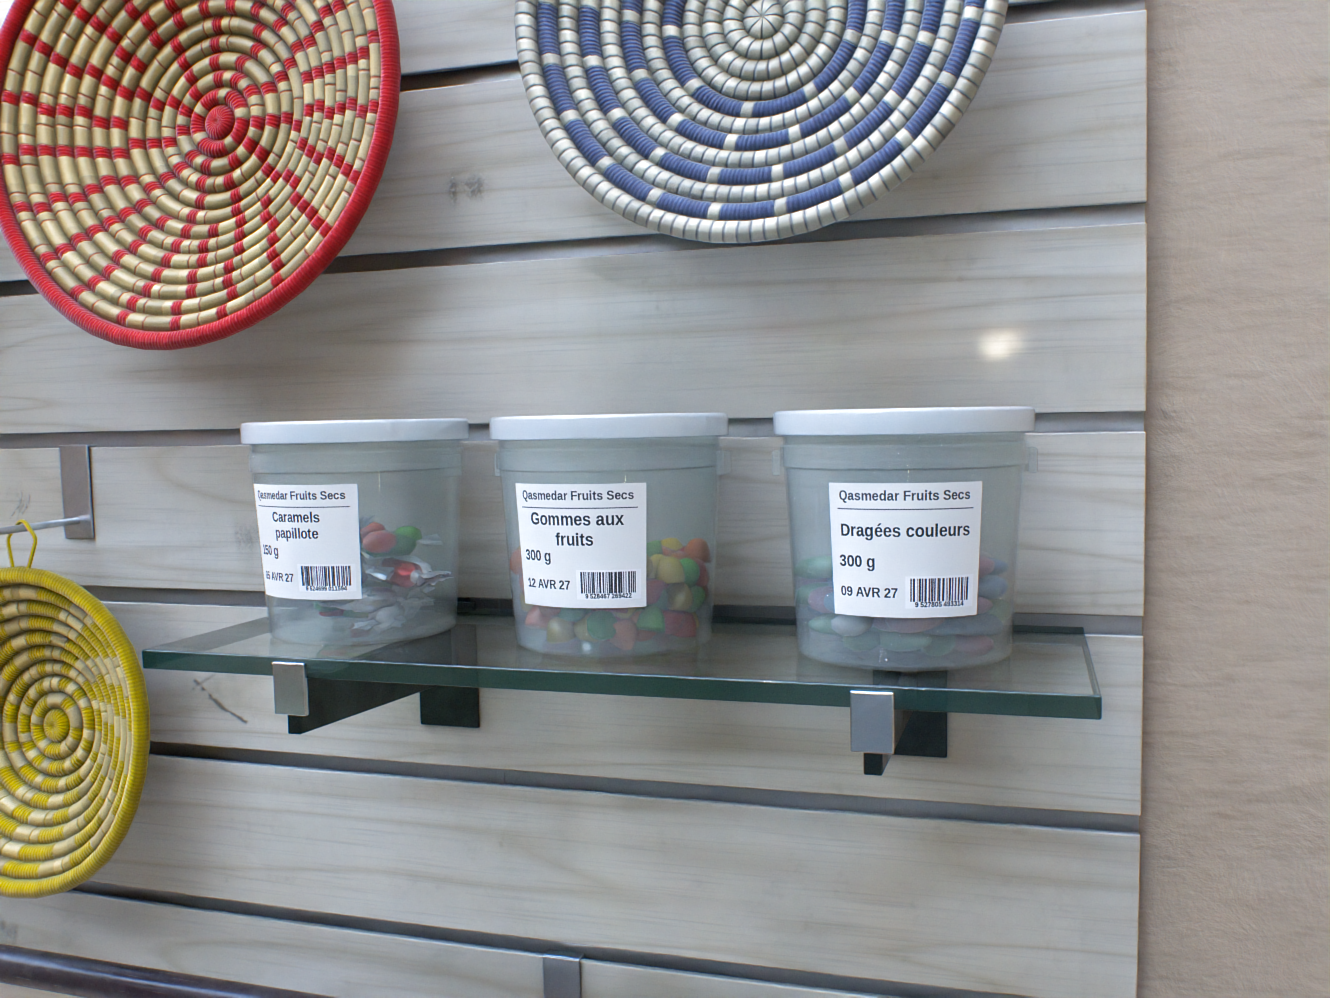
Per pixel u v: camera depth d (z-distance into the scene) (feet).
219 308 2.177
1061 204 1.975
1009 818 2.112
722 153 1.950
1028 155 1.985
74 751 2.550
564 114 1.989
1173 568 2.027
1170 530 2.023
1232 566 1.998
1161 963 2.082
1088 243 1.968
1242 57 1.934
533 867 2.361
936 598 1.648
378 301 2.369
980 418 1.618
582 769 2.313
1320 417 1.940
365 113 2.124
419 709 2.410
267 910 2.605
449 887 2.421
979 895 2.102
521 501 1.830
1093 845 2.037
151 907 2.656
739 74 2.003
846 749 2.154
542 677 1.741
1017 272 2.005
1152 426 2.019
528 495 1.815
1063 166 1.970
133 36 2.354
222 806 2.575
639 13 2.028
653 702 2.258
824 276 2.102
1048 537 2.022
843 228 2.121
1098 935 2.045
